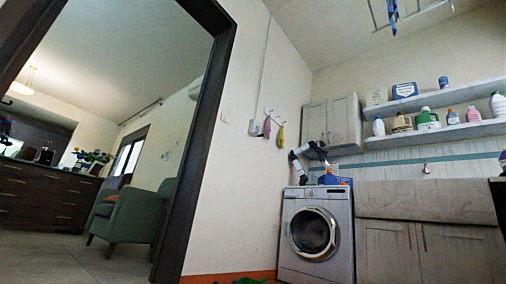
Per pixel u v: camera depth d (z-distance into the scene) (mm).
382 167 2085
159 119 4286
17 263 1227
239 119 1752
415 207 1369
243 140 1756
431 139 1831
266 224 1843
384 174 2052
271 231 1885
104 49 3340
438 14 2167
